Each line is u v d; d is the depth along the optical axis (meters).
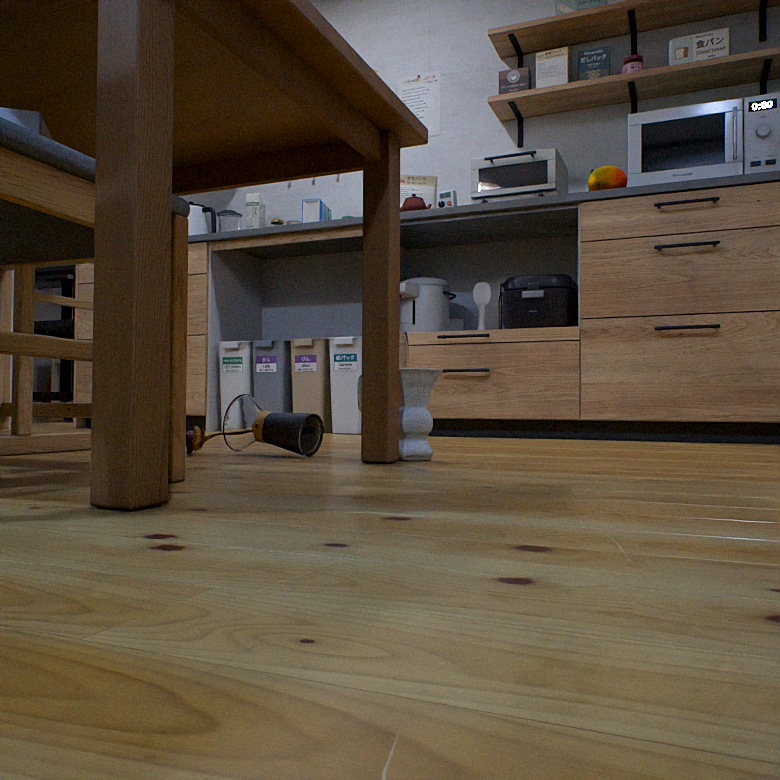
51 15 1.003
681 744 0.239
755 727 0.252
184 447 1.067
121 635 0.349
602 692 0.282
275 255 3.451
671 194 2.401
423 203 2.817
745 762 0.227
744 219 2.312
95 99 1.277
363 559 0.525
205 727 0.249
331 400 2.940
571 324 2.634
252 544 0.580
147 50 0.774
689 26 2.811
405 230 2.892
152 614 0.384
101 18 0.783
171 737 0.242
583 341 2.502
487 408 2.632
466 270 3.134
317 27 1.039
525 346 2.583
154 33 0.785
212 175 1.599
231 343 3.110
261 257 3.499
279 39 1.065
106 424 0.765
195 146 1.506
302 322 3.454
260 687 0.285
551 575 0.478
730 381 2.316
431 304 2.878
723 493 0.949
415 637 0.348
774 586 0.452
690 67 2.601
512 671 0.304
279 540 0.598
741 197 2.317
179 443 1.055
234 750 0.233
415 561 0.520
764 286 2.284
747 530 0.661
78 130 1.422
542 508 0.797
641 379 2.423
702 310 2.354
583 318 2.512
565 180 2.861
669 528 0.670
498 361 2.620
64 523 0.678
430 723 0.254
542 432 2.615
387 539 0.605
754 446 2.151
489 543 0.590
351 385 2.900
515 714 0.262
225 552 0.548
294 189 3.505
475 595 0.427
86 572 0.481
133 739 0.240
